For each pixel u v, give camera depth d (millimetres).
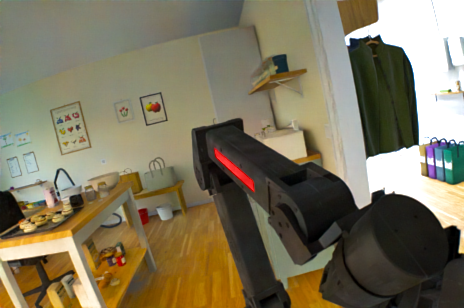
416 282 149
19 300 1368
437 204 2391
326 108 1418
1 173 3930
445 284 163
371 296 174
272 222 266
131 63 3861
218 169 461
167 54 3880
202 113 4041
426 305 187
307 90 1695
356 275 178
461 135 2754
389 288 162
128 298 2074
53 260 3094
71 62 3508
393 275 151
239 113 2850
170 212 3890
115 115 3954
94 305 1388
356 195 1408
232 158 353
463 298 146
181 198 3875
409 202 178
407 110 1542
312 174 279
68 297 1619
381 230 161
